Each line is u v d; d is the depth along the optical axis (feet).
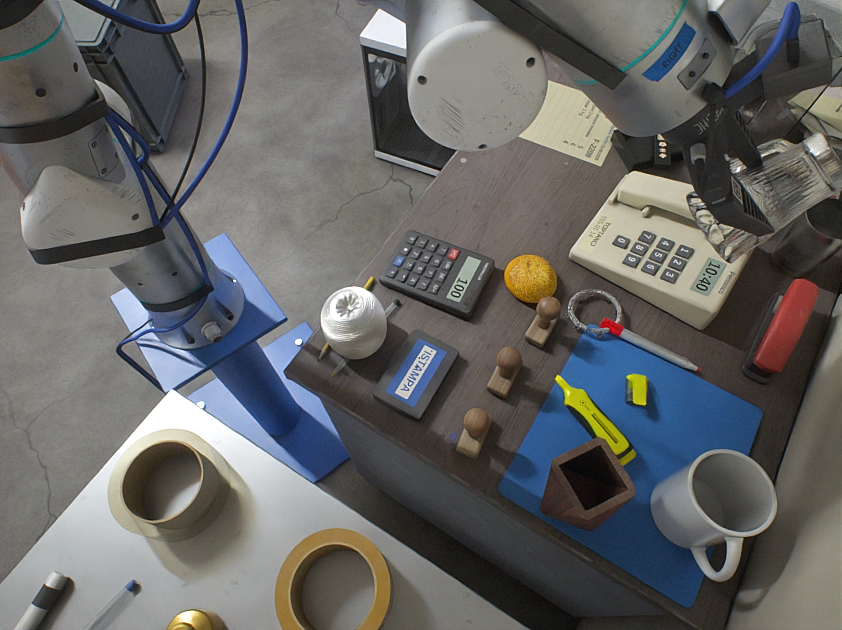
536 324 2.589
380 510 4.642
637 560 2.168
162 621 1.822
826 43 1.332
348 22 7.488
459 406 2.474
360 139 6.531
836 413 2.125
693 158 1.506
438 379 2.479
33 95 1.563
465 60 1.265
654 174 3.052
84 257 2.036
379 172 6.299
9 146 1.675
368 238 5.891
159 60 6.409
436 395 2.499
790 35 1.307
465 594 1.841
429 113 1.372
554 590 3.634
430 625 1.802
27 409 5.099
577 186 3.024
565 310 2.682
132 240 2.058
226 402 5.051
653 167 3.075
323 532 1.787
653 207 2.820
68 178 1.795
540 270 2.648
